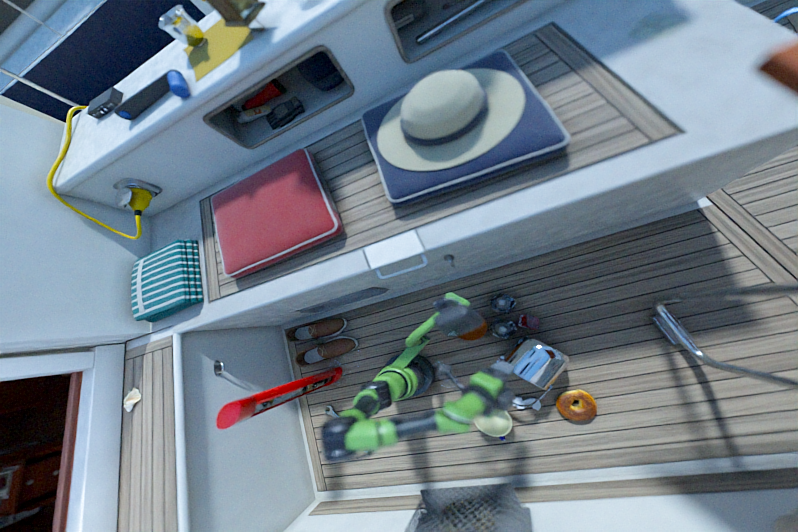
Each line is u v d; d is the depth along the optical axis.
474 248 0.701
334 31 0.580
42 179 0.798
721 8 0.506
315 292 0.751
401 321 1.007
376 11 0.563
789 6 0.838
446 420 0.431
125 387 0.814
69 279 0.741
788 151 0.745
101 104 0.768
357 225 0.670
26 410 3.346
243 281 0.758
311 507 0.903
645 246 0.802
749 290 0.432
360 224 0.668
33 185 0.773
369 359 1.011
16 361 0.670
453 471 0.820
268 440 0.905
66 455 0.713
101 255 0.832
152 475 0.687
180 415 0.714
